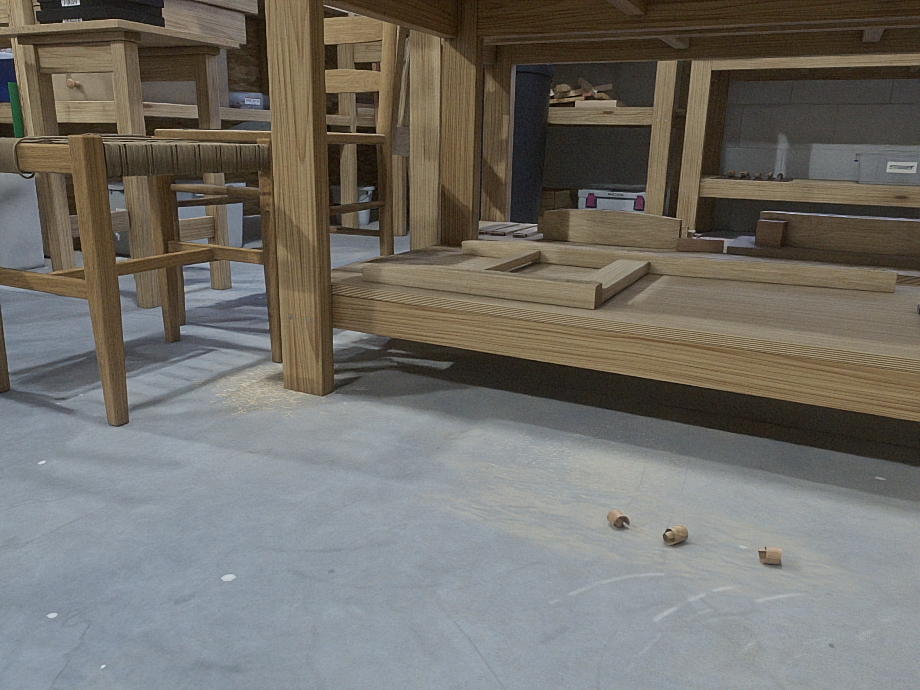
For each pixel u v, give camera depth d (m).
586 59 2.058
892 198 3.017
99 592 0.722
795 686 0.616
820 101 3.637
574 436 1.132
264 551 0.800
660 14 1.435
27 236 2.388
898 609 0.723
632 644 0.664
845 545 0.837
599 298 1.119
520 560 0.793
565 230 1.861
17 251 2.356
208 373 1.394
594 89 3.620
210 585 0.737
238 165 1.278
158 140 1.353
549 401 1.283
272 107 1.181
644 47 1.981
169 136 1.578
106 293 1.072
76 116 2.433
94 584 0.735
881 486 0.986
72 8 1.798
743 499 0.941
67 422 1.144
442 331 1.179
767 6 1.349
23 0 2.424
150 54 2.037
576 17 1.509
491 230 2.001
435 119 1.822
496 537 0.838
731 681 0.620
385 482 0.967
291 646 0.651
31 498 0.904
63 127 2.683
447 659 0.639
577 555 0.805
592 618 0.699
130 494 0.920
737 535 0.854
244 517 0.870
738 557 0.808
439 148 1.838
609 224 1.799
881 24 1.363
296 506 0.899
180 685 0.602
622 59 2.014
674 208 3.966
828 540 0.847
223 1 2.505
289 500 0.913
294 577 0.754
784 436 1.150
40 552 0.789
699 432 1.159
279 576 0.755
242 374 1.393
